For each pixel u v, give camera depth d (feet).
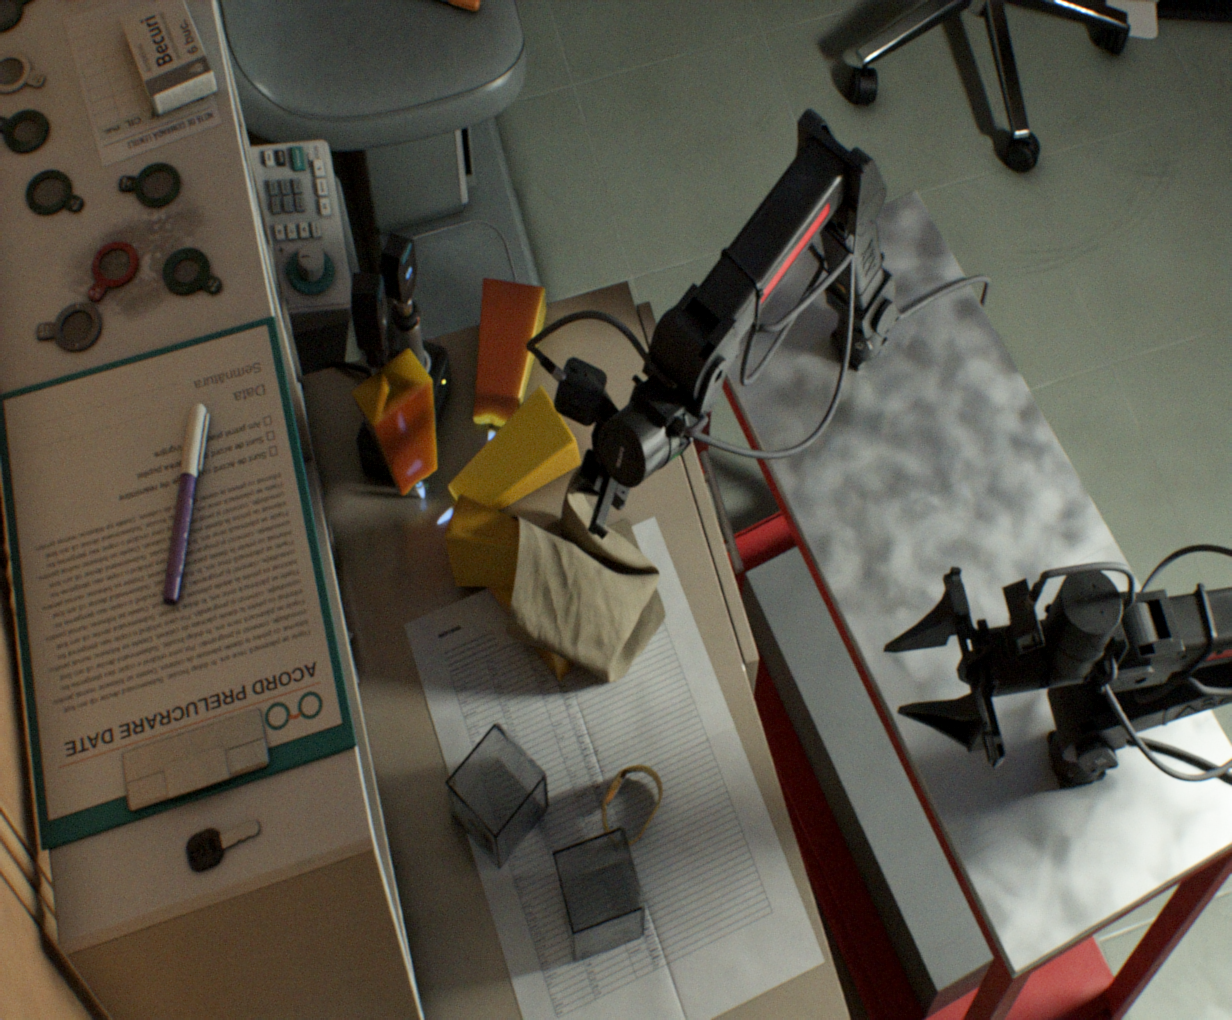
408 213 9.809
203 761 3.826
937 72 10.806
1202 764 6.208
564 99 10.647
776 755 8.255
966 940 7.538
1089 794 6.167
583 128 10.551
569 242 10.173
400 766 6.074
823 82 10.751
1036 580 6.538
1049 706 6.313
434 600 6.359
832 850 8.055
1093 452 9.617
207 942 3.924
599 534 5.725
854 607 6.472
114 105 4.679
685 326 5.412
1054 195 10.401
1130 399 9.775
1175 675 5.818
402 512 6.517
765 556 8.723
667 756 6.109
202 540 4.094
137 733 3.877
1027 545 6.603
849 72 10.791
